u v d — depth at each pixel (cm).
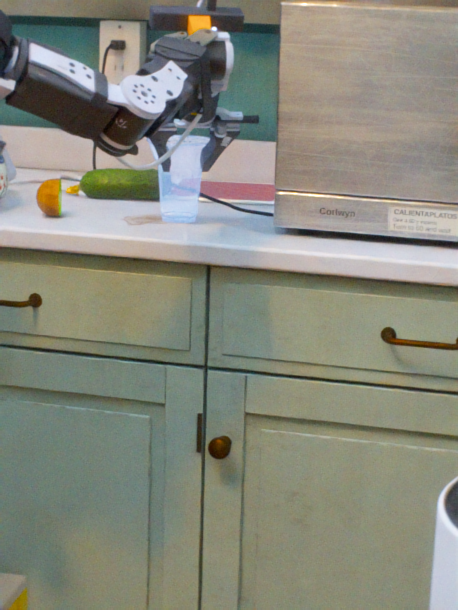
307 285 203.4
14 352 217.8
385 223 205.7
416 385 202.3
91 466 218.7
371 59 201.0
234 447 211.5
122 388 214.3
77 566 223.1
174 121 204.5
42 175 252.6
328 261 199.9
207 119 204.0
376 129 202.9
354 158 204.7
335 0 207.3
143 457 216.1
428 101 200.2
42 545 223.9
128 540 219.7
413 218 204.4
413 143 202.0
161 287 208.9
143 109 177.5
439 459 204.0
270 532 213.2
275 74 250.4
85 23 257.5
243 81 252.2
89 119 176.9
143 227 213.6
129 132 180.2
